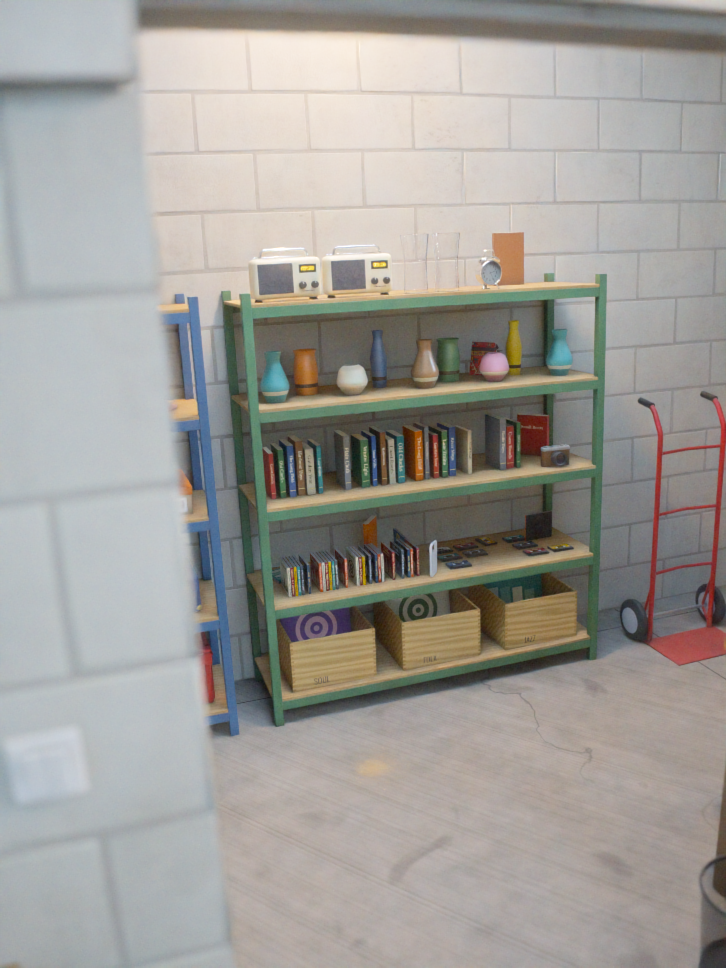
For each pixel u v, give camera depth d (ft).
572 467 11.811
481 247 12.145
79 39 2.726
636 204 12.763
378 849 8.798
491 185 11.967
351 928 7.739
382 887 8.247
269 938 7.658
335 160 11.211
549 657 12.814
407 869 8.481
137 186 2.983
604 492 13.803
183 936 3.775
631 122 12.414
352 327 11.825
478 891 8.128
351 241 11.533
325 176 11.220
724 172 13.112
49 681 3.310
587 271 12.764
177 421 9.902
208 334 11.231
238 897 8.191
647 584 14.535
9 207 2.875
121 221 2.994
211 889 3.762
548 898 7.983
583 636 12.564
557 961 7.237
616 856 8.495
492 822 9.134
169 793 3.583
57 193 2.906
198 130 10.586
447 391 10.888
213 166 10.748
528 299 10.934
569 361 11.693
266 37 10.570
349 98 11.071
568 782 9.758
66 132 2.869
